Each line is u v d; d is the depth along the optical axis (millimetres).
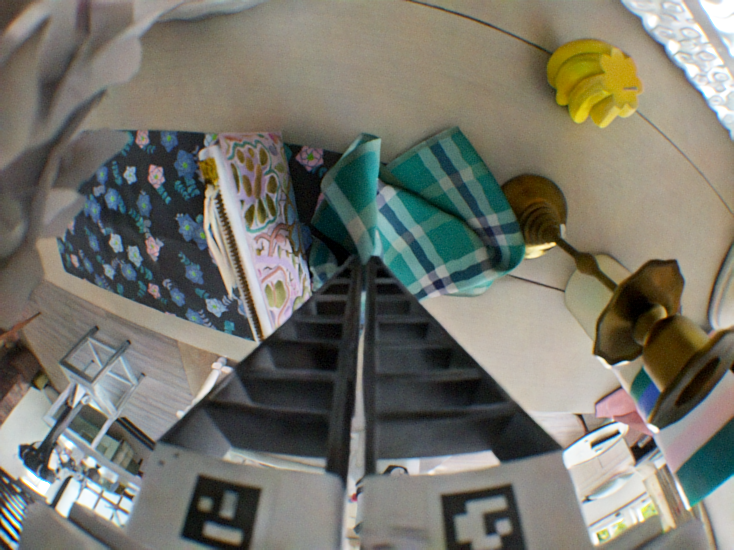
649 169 155
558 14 113
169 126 168
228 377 62
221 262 123
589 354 252
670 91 117
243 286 129
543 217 157
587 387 279
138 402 2053
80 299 1467
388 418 54
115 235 215
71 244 223
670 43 85
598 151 158
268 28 136
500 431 56
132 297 251
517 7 117
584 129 152
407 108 161
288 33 138
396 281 103
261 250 133
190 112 164
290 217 166
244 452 1122
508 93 149
